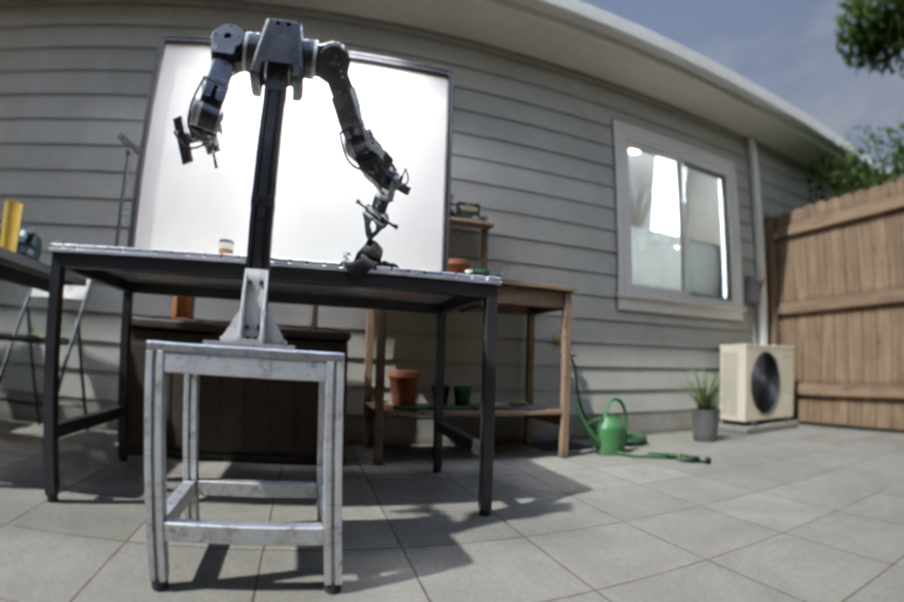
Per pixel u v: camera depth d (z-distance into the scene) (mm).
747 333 4060
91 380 2397
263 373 966
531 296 2686
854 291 3299
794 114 3809
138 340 2003
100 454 1863
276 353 976
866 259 3184
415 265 2334
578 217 3493
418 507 1693
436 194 2389
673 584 1032
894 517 1211
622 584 1059
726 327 3951
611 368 3517
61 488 1321
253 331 1113
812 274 3736
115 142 2500
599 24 3080
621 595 1002
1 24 2210
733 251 4042
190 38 2023
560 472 2318
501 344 3239
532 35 3210
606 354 3504
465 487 2007
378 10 2997
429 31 3209
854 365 3270
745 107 3729
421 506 1707
